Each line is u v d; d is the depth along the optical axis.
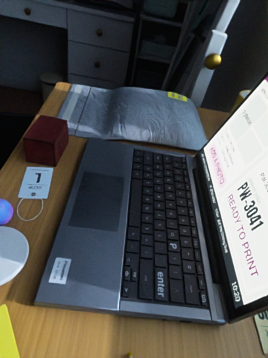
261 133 0.341
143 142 0.527
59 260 0.293
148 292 0.284
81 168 0.412
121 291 0.282
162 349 0.260
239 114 0.407
